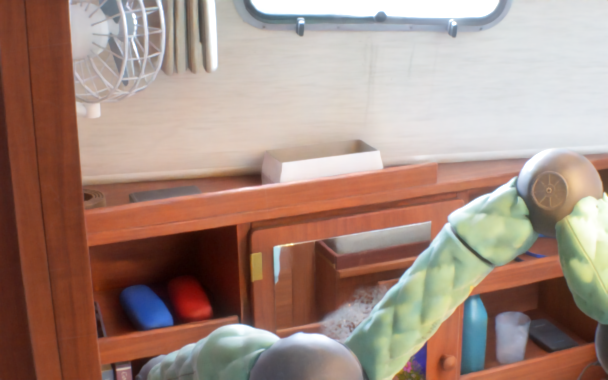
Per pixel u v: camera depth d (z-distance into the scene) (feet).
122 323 5.441
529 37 5.503
